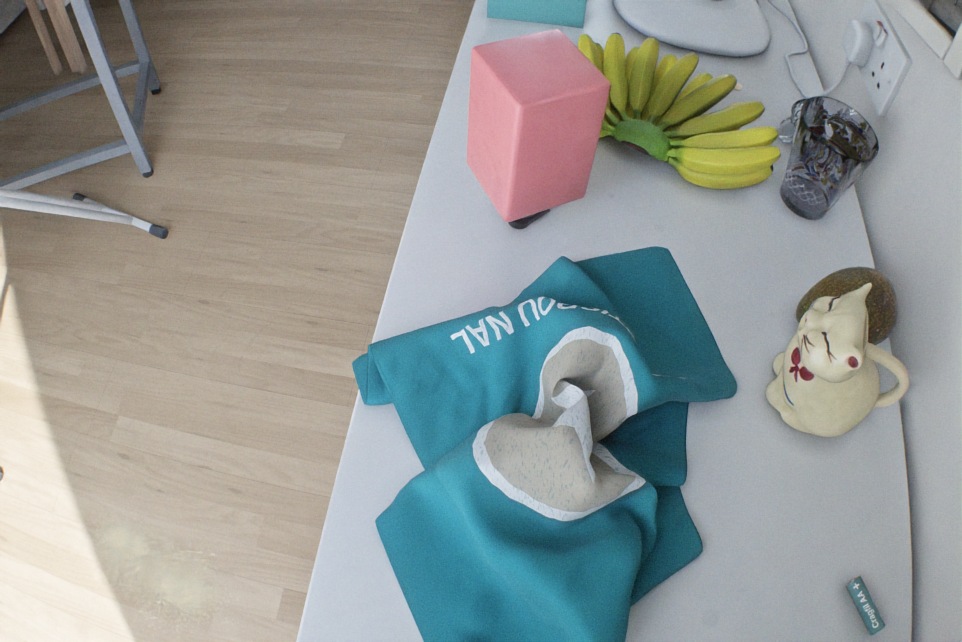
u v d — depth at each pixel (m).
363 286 1.490
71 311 1.447
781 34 0.823
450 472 0.441
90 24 1.241
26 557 1.120
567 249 0.599
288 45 1.998
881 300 0.481
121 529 1.173
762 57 0.784
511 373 0.510
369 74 1.902
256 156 1.715
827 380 0.438
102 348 1.394
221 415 1.317
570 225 0.614
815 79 0.768
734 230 0.616
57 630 1.045
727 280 0.584
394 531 0.455
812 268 0.594
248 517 1.204
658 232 0.612
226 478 1.244
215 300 1.467
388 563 0.450
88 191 1.662
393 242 1.557
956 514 0.410
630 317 0.558
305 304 1.463
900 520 0.456
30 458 1.240
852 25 0.633
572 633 0.384
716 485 0.481
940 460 0.451
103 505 1.197
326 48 1.982
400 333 0.550
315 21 2.074
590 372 0.472
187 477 1.241
